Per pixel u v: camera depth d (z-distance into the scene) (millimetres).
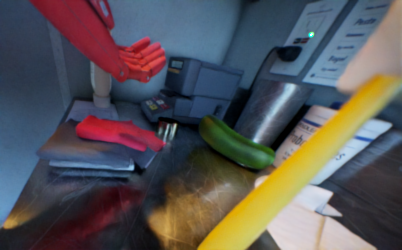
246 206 69
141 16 369
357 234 167
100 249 109
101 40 110
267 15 361
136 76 151
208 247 95
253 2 390
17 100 404
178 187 180
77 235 114
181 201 162
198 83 321
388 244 162
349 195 235
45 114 444
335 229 151
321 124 210
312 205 182
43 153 151
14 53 347
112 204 143
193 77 309
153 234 125
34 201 131
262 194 62
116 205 143
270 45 357
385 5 211
